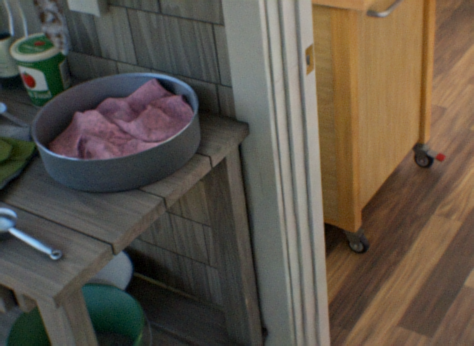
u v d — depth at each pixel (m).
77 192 1.430
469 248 2.474
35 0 1.357
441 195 2.709
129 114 1.566
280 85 1.510
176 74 1.630
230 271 1.744
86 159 1.456
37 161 1.532
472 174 2.787
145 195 1.398
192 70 1.597
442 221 2.596
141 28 1.615
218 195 1.622
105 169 1.381
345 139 2.246
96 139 1.498
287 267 1.761
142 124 1.506
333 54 2.107
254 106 1.530
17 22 1.844
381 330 2.235
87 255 1.278
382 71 2.346
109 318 1.776
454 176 2.790
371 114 2.359
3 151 1.524
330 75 2.159
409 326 2.236
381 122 2.444
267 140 1.560
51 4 1.357
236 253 1.695
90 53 1.753
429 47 2.569
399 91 2.505
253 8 1.398
